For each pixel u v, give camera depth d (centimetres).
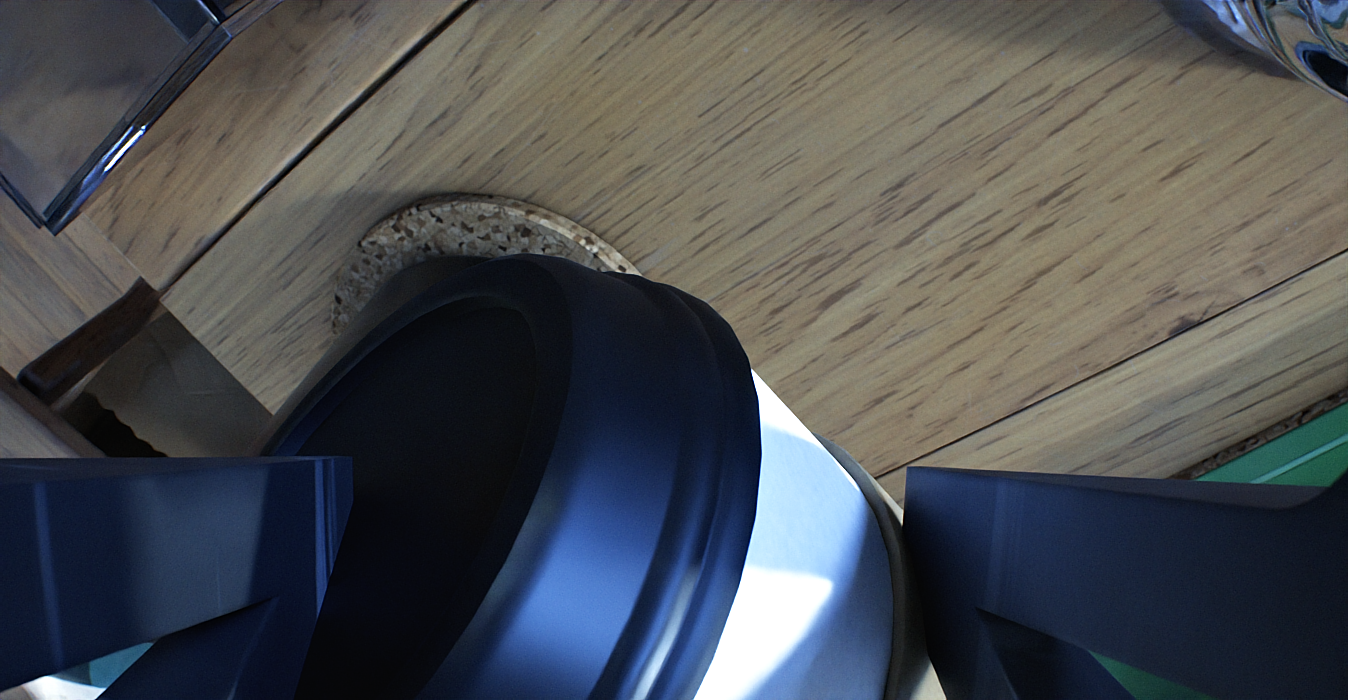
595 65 28.0
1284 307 26.7
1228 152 25.0
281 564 8.9
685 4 26.6
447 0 28.0
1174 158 25.5
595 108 28.7
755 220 29.3
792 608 8.9
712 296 30.9
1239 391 28.3
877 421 31.8
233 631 8.5
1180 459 29.9
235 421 108.4
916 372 30.6
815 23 26.1
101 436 132.0
